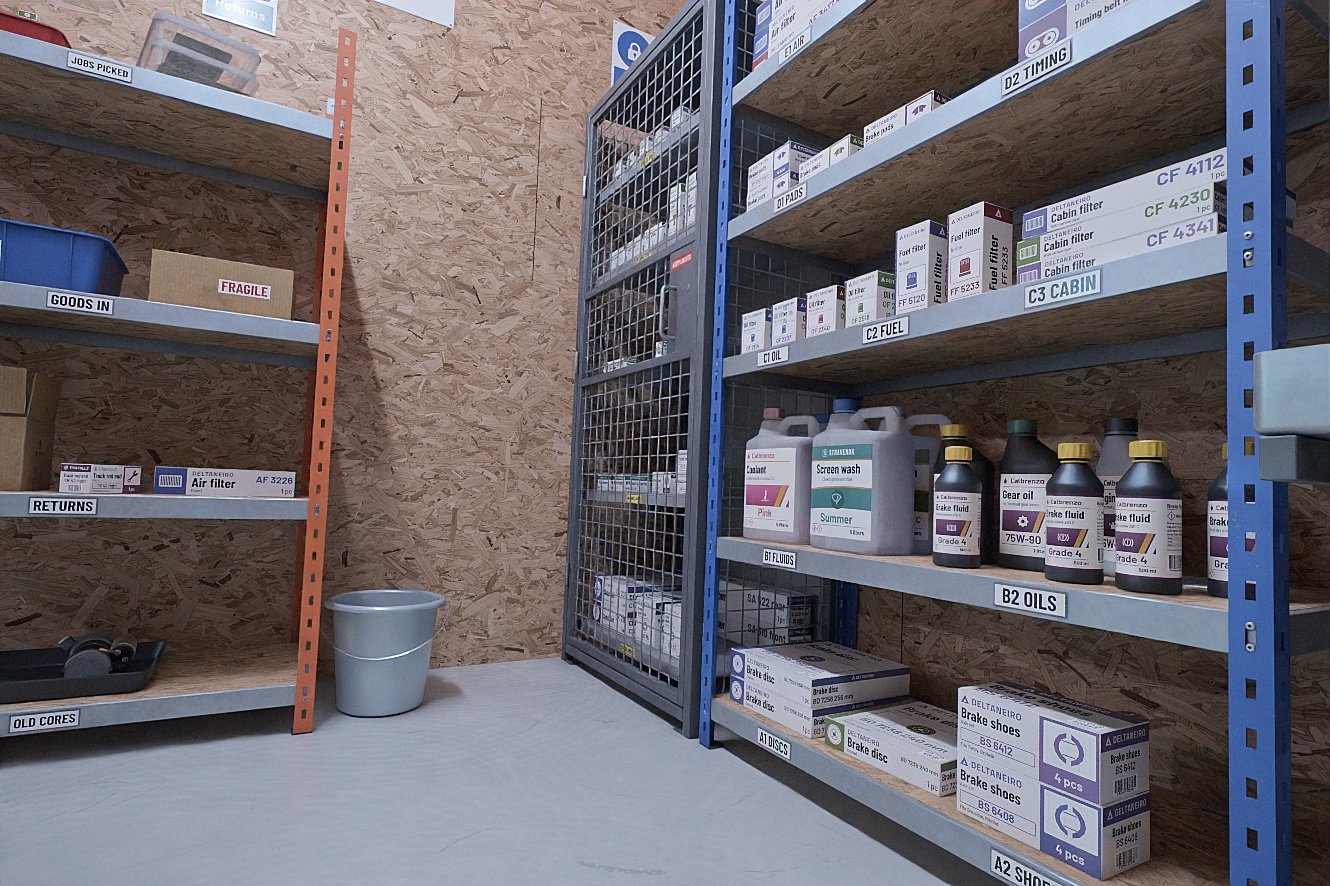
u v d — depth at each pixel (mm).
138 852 1042
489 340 2228
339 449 2001
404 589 2079
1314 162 1045
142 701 1403
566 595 2281
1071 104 1064
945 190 1375
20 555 1651
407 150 2117
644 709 1803
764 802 1289
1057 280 916
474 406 2198
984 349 1338
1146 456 870
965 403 1543
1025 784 952
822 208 1484
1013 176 1305
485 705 1786
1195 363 1163
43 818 1132
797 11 1492
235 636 1862
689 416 1680
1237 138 751
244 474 1628
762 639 1941
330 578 1980
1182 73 978
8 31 1358
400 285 2096
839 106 1664
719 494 1617
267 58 1936
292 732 1538
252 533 1888
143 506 1412
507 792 1290
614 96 2187
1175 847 955
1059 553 936
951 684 1531
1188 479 1162
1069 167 1262
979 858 965
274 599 1910
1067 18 966
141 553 1766
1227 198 755
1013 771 969
